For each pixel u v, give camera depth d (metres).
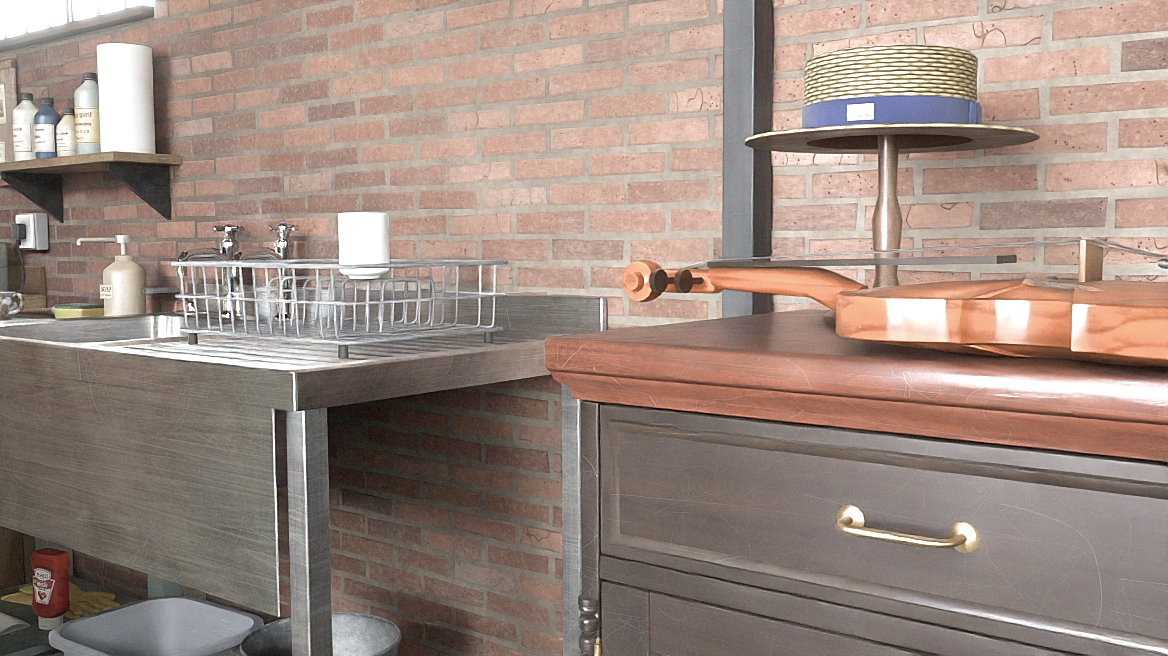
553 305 1.822
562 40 1.801
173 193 2.510
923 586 0.857
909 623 0.866
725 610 0.969
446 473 2.026
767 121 1.560
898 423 0.855
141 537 1.550
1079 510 0.783
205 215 2.441
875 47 1.086
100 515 1.616
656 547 1.006
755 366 0.906
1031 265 1.373
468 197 1.949
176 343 1.757
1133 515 0.761
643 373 0.976
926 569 0.854
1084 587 0.784
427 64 1.993
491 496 1.962
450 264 1.597
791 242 1.568
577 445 1.753
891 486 0.867
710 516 0.972
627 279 1.084
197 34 2.418
